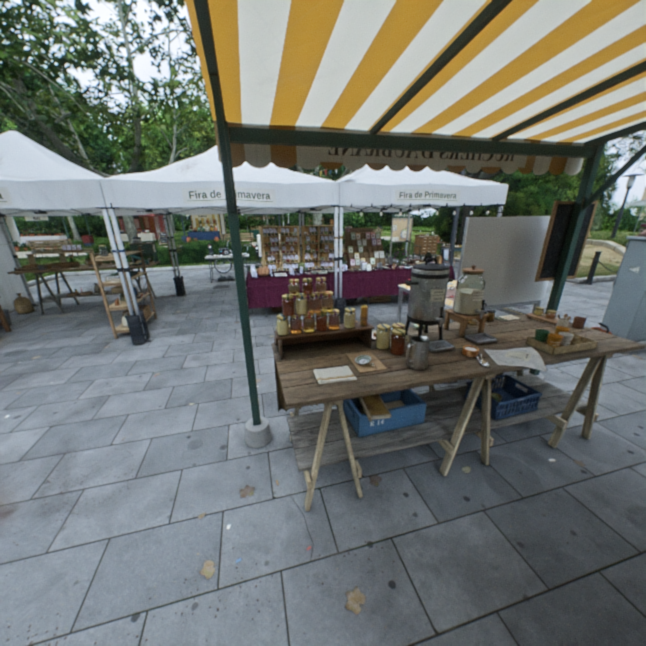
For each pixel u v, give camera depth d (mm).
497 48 1108
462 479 1876
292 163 1768
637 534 1533
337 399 1390
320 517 1653
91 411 2640
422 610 1251
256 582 1360
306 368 1652
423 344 1558
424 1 878
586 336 2017
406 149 1795
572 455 2048
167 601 1298
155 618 1242
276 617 1238
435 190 4522
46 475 1969
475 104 1525
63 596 1322
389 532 1566
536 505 1698
